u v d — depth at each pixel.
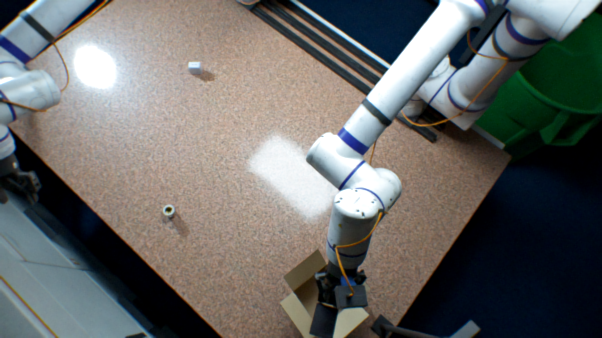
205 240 1.391
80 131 1.529
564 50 1.994
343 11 2.732
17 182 0.961
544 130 1.783
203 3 1.786
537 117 1.732
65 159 1.484
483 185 1.507
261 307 1.315
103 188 1.447
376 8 2.753
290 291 1.338
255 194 1.460
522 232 2.193
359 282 0.942
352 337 1.291
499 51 0.926
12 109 0.871
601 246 2.181
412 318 2.004
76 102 1.575
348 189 0.829
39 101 0.918
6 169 0.918
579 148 2.402
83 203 2.162
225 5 1.786
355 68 1.656
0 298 1.020
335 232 0.810
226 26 1.743
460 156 1.549
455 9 0.794
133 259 2.061
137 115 1.563
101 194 1.439
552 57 2.063
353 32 2.667
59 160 1.481
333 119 1.590
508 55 0.912
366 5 2.760
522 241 2.174
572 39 1.939
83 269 1.661
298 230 1.416
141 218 1.411
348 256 0.824
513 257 2.140
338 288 0.835
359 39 2.647
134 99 1.590
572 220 2.230
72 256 1.695
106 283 1.730
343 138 0.892
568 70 2.038
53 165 1.473
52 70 1.626
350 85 1.653
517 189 2.288
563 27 0.742
